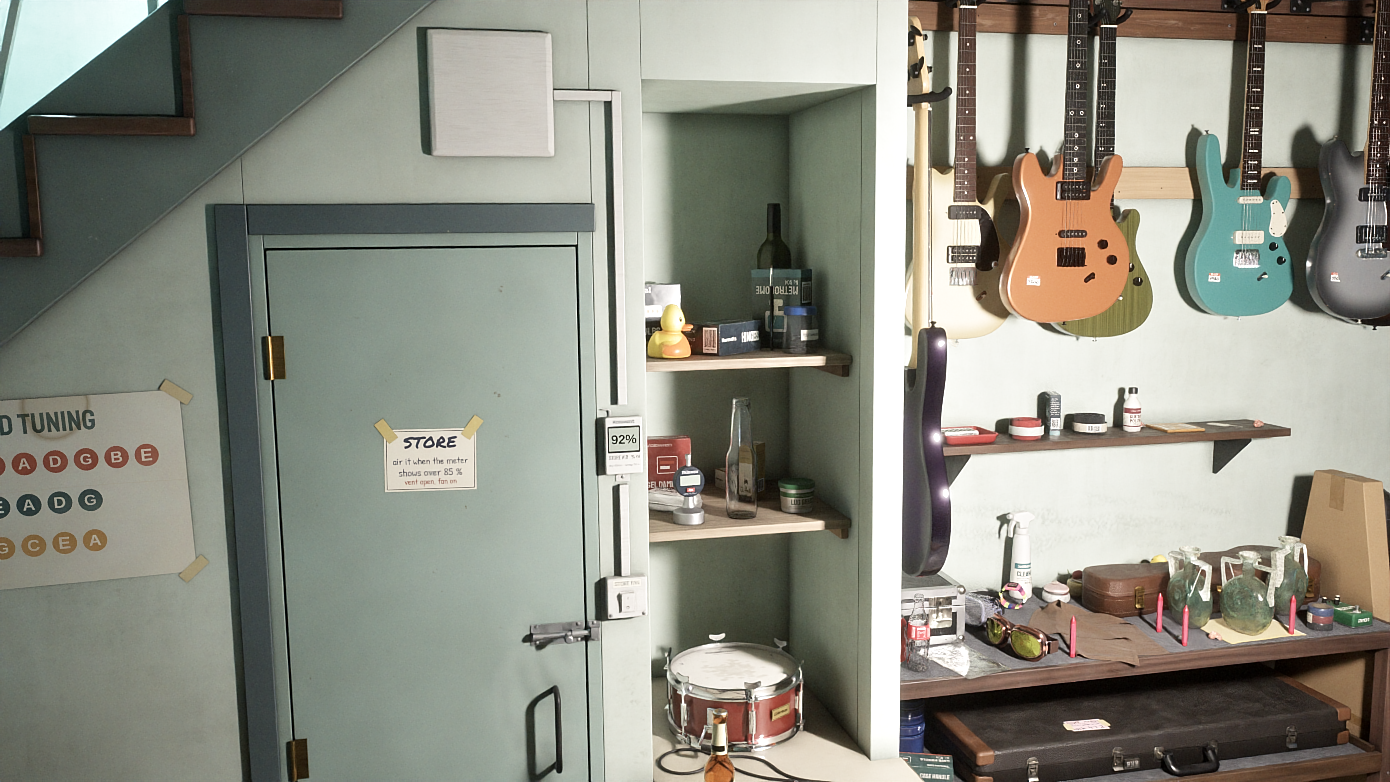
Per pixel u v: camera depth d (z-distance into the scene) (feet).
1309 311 10.853
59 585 5.923
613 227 6.339
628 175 6.334
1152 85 10.191
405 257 6.110
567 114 6.218
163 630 6.068
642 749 6.766
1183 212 10.417
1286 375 10.882
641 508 6.584
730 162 8.139
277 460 6.146
